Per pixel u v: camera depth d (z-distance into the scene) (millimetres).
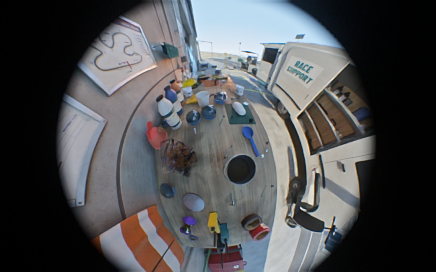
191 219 177
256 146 340
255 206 226
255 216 175
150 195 177
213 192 270
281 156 1146
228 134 363
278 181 958
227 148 339
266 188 259
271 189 252
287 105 1024
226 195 264
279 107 1460
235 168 279
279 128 1400
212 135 362
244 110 390
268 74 1125
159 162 312
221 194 266
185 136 362
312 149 581
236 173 268
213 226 120
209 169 307
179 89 330
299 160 1045
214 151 335
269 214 181
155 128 257
